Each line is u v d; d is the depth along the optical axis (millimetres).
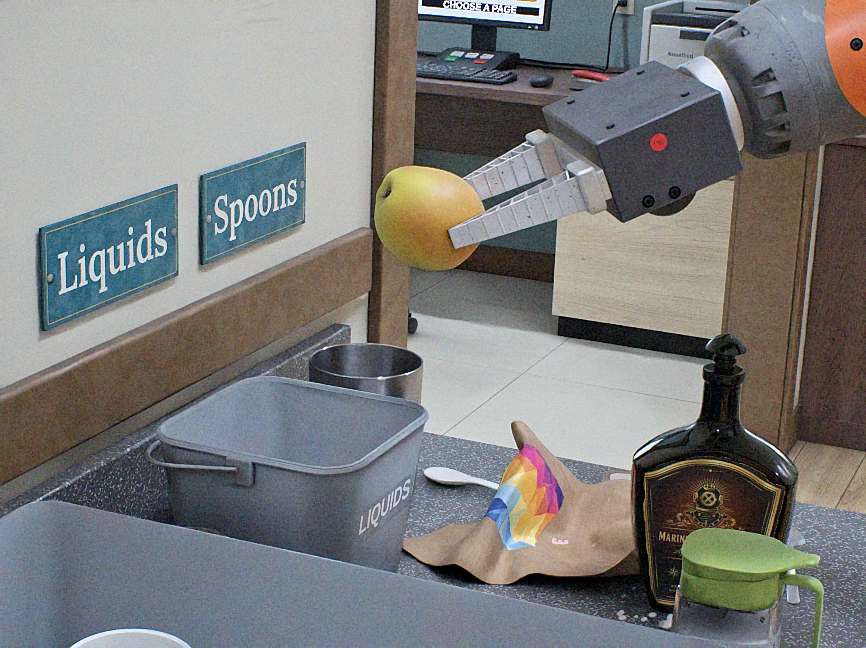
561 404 4582
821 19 1082
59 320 1298
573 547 1468
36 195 1257
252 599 1151
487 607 1083
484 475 1629
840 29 1078
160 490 1442
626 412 4539
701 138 1066
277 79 1569
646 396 4673
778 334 4099
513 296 5607
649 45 4934
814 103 1086
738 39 1100
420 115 5758
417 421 1330
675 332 4963
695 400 4655
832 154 4160
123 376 1373
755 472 1303
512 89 4966
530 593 1384
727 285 4127
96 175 1324
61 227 1282
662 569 1340
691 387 4761
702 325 4923
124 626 1197
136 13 1341
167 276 1433
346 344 1597
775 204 4022
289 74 1589
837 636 1328
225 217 1508
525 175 1152
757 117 1093
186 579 1169
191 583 1168
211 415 1367
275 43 1555
